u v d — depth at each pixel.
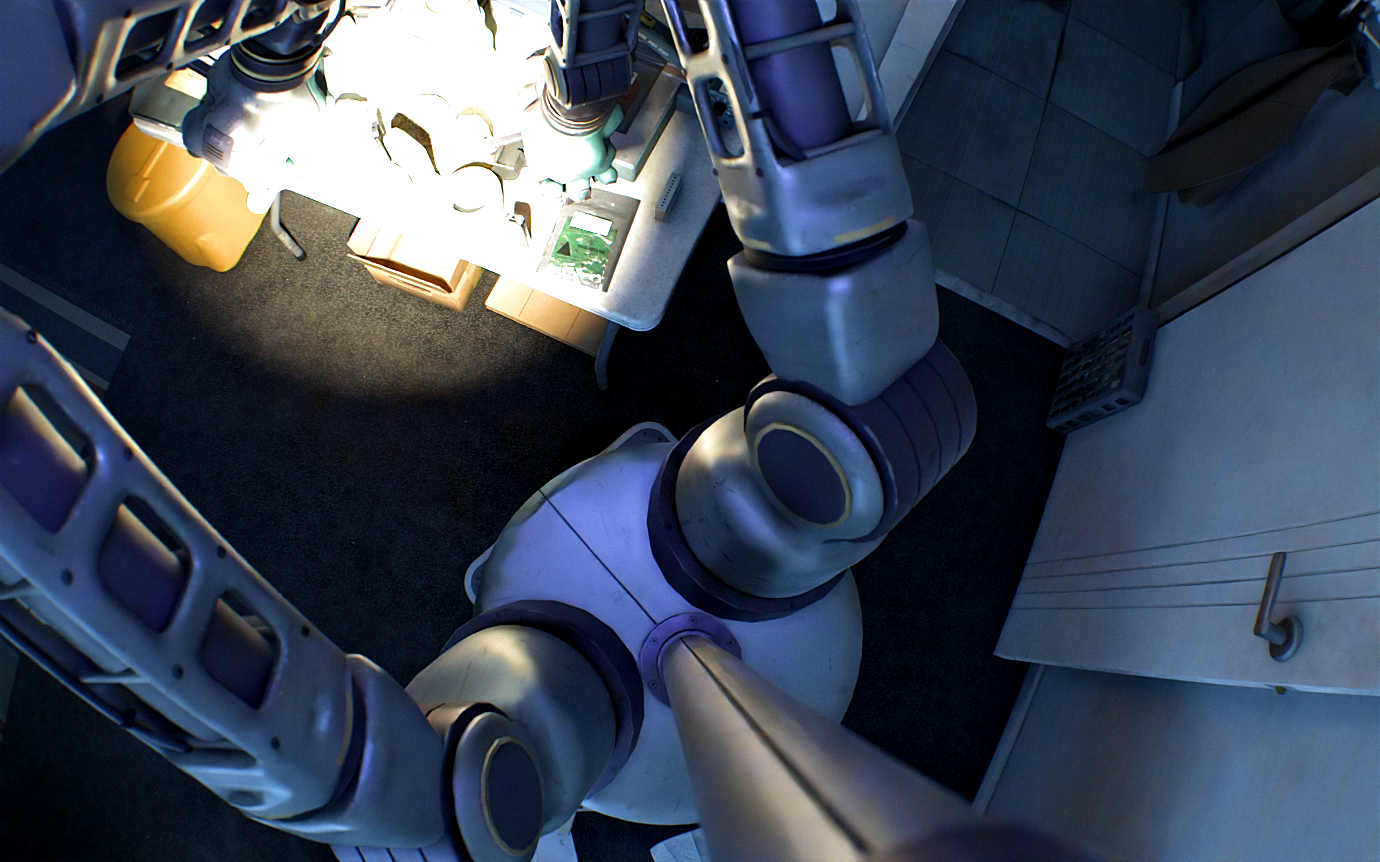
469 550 1.886
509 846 0.457
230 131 0.563
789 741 0.181
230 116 0.559
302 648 0.356
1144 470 1.562
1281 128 1.446
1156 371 1.668
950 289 2.111
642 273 1.268
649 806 0.674
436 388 1.952
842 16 0.429
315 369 1.935
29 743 1.643
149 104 1.257
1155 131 2.301
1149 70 2.357
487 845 0.441
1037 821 1.550
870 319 0.464
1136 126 2.295
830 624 0.718
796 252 0.448
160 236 1.741
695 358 2.018
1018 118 2.249
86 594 0.234
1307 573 0.935
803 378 0.506
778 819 0.132
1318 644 0.850
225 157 0.580
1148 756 1.293
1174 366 1.588
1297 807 0.858
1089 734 1.533
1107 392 1.743
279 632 0.345
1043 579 1.838
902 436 0.499
